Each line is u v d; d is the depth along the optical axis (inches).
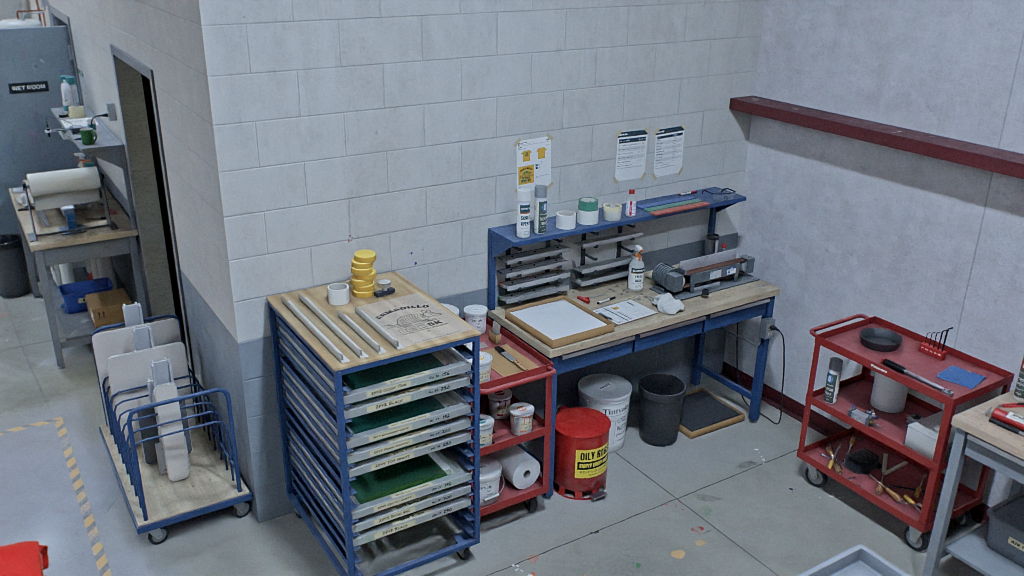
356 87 159.95
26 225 238.84
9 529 176.54
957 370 171.16
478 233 184.46
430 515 158.75
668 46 194.76
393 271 175.58
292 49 151.65
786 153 208.64
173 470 178.89
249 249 159.34
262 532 176.71
